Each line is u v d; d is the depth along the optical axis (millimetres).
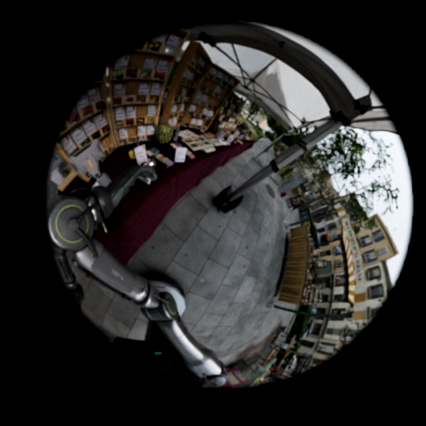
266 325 690
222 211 1450
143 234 443
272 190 3132
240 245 1402
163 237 819
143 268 503
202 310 584
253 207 1989
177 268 756
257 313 862
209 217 1291
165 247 786
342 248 1247
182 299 444
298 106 605
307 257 1372
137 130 260
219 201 1284
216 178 1675
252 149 4041
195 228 1108
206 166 865
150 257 621
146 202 342
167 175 431
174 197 716
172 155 492
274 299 1239
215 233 1245
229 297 874
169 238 860
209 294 776
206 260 1006
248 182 967
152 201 397
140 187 309
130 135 244
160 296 106
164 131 352
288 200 4233
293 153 475
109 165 165
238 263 1238
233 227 1467
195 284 768
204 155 676
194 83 207
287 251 2308
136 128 239
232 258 1222
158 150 425
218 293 841
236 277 1105
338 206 1147
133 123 174
